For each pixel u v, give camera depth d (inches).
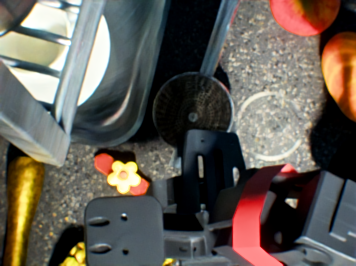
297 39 36.58
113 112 36.18
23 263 34.71
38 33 21.34
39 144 18.10
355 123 36.13
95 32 21.41
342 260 21.91
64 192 35.82
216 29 35.43
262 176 23.29
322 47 36.54
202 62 36.48
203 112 36.10
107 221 23.04
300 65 36.45
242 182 24.06
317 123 36.14
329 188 22.16
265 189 22.80
